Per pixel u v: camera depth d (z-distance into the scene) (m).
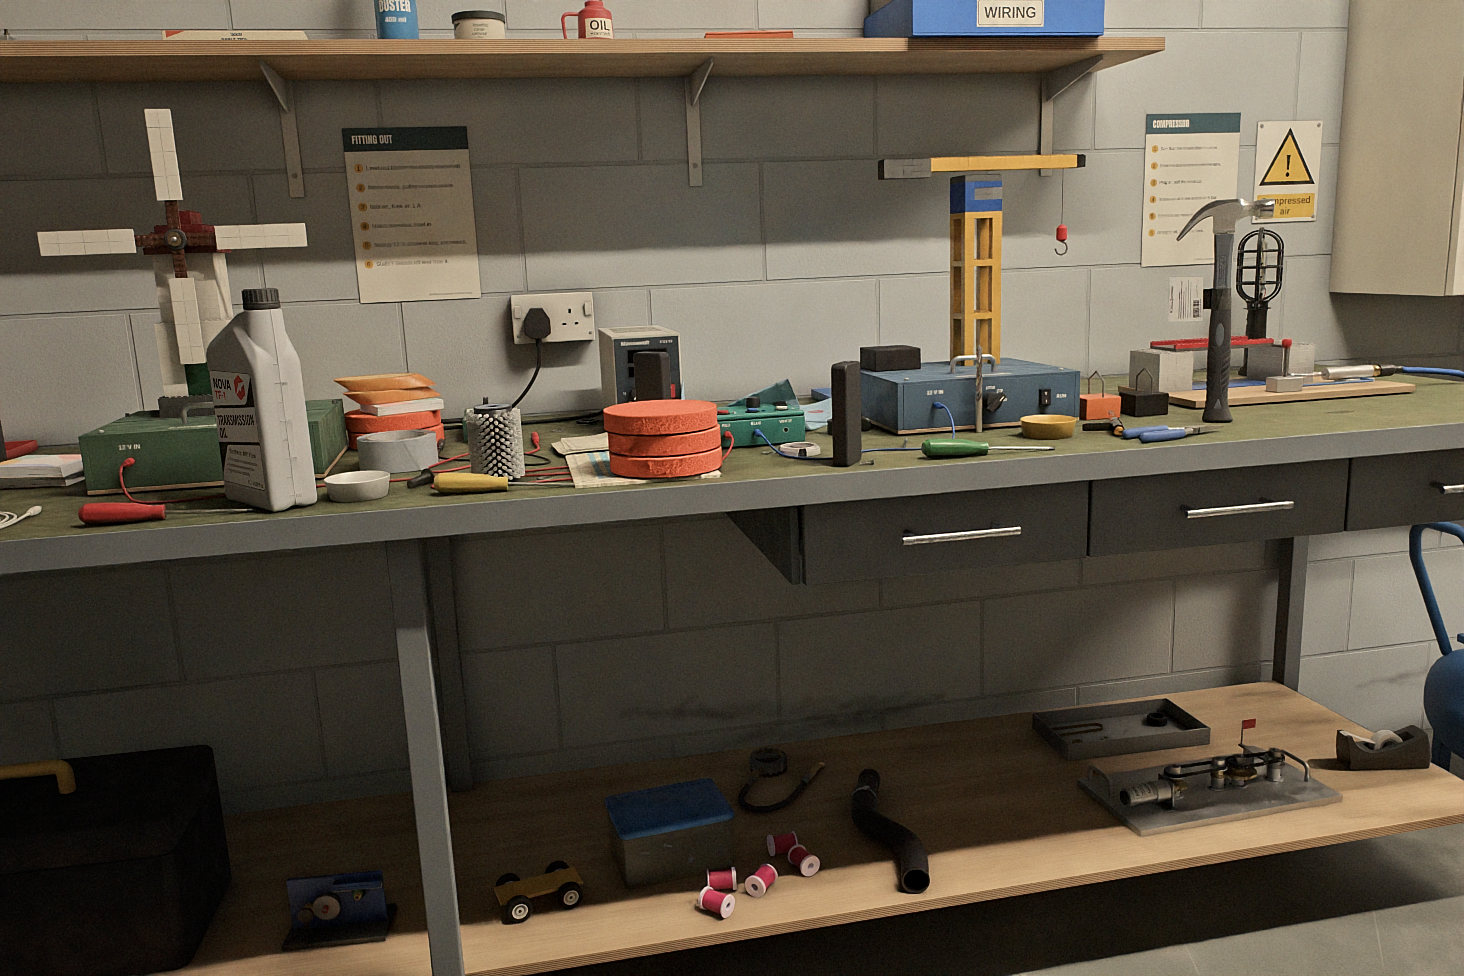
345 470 1.608
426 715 1.444
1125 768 2.126
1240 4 2.222
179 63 1.709
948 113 2.145
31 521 1.352
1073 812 1.971
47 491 1.540
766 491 1.432
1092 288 2.279
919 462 1.493
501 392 2.078
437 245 2.001
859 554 1.525
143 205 1.894
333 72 1.842
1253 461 1.571
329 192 1.949
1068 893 2.075
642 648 2.235
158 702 2.063
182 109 1.877
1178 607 2.473
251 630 2.071
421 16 1.923
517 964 1.609
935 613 2.353
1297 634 2.468
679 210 2.078
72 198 1.870
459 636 2.154
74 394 1.930
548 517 1.381
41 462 1.584
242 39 1.768
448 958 1.518
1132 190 2.254
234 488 1.399
